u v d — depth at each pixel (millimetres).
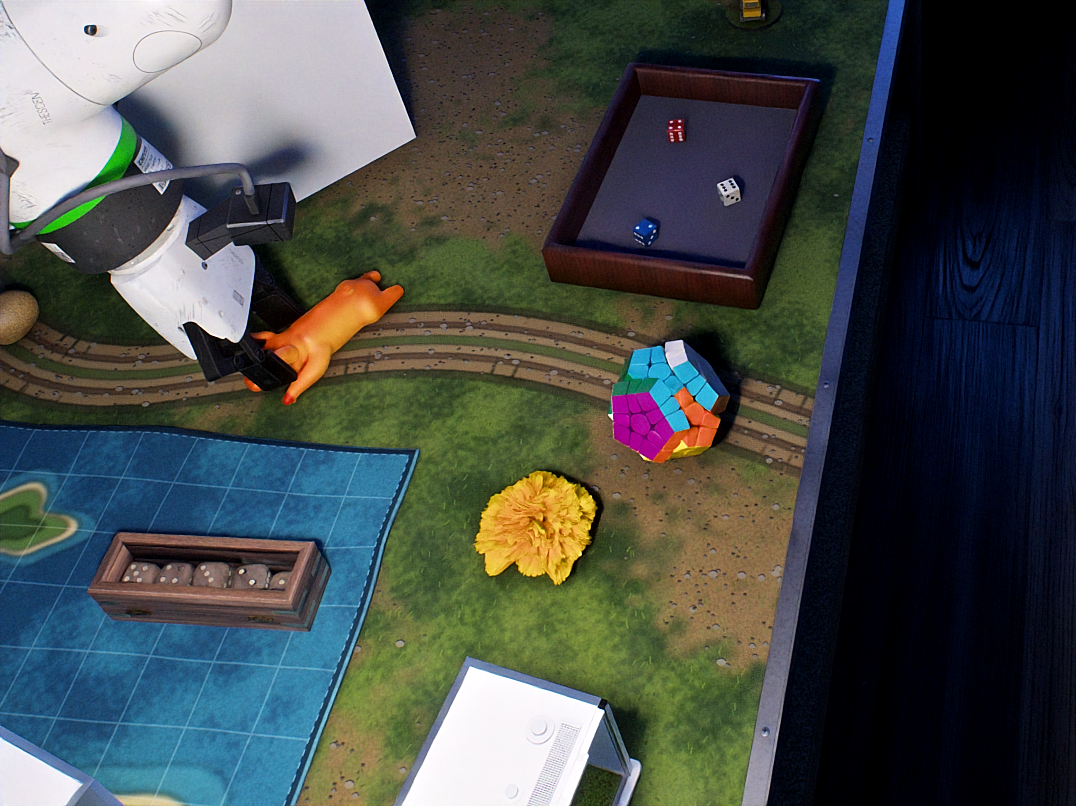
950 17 2482
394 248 1246
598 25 1428
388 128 1319
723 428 1068
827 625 1675
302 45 1213
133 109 1153
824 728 1826
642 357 1025
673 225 1208
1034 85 2601
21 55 868
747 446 1054
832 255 1174
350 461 1087
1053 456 2057
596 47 1404
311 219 1286
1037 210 2389
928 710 1825
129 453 1121
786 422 1064
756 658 938
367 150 1319
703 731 910
